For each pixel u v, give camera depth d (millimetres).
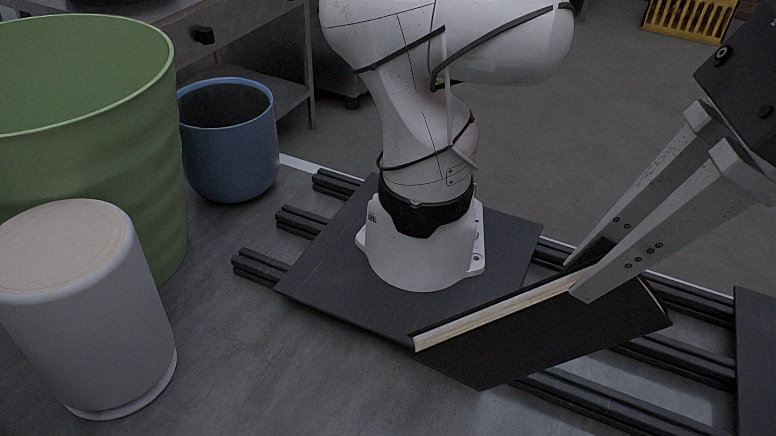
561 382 628
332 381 646
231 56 2858
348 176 904
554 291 329
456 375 401
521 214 2133
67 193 554
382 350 682
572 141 2555
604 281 299
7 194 533
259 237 829
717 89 251
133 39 710
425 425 608
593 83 3024
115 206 547
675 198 262
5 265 479
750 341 669
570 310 336
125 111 547
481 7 483
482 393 641
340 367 661
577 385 624
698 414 630
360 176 2280
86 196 569
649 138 2605
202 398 622
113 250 497
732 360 653
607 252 313
